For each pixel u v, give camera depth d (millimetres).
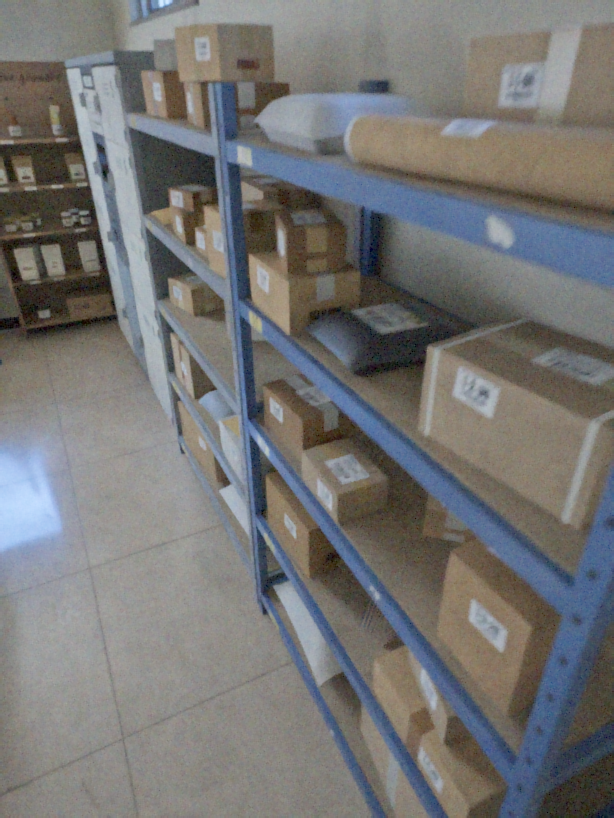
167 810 1626
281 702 1891
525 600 850
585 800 1170
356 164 920
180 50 1596
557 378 759
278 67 1985
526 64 782
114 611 2222
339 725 1693
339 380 1109
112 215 3274
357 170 885
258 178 2022
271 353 2132
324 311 1306
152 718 1853
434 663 1006
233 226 1428
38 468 3045
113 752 1765
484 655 927
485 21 1141
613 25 670
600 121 710
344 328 1162
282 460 1540
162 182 2514
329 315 1232
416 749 1205
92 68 2698
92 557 2473
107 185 3203
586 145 562
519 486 790
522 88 794
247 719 1844
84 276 4491
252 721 1838
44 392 3783
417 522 1315
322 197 1917
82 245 4465
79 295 4628
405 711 1216
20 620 2196
